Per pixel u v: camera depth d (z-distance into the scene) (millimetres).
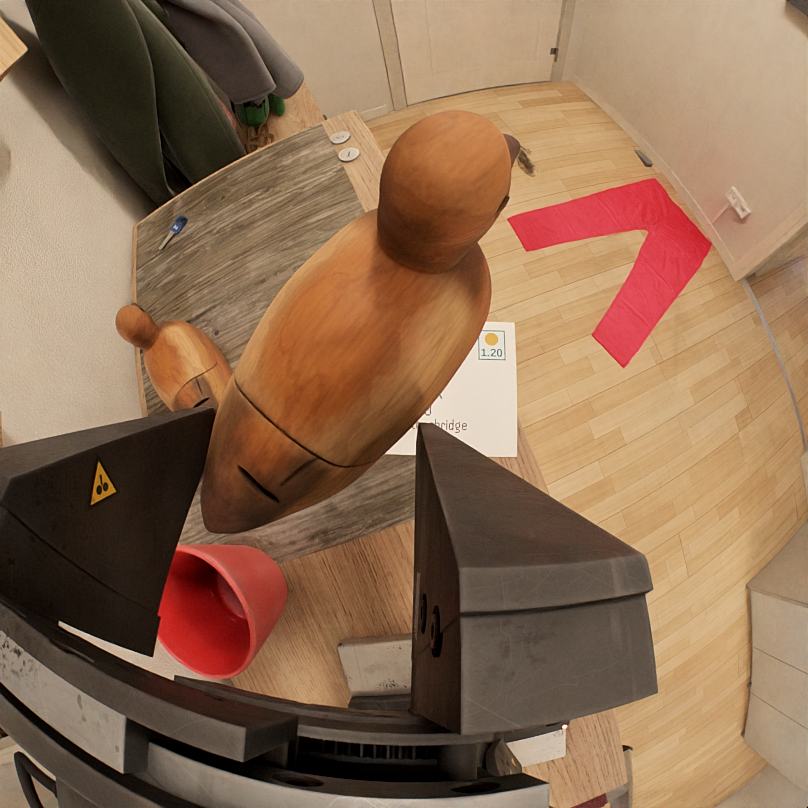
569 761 227
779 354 1098
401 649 262
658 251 1251
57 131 237
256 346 105
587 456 1162
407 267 99
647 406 1162
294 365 98
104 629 56
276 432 102
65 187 273
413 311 101
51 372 239
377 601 289
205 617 263
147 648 71
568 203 1333
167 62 274
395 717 56
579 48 1239
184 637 227
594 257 1284
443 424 308
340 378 98
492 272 1316
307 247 357
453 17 1028
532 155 1404
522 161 1401
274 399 100
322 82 1245
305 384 98
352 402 101
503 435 301
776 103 447
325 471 110
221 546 256
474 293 111
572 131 1416
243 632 269
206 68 518
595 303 1251
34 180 212
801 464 990
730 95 640
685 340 1182
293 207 370
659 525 1079
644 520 1092
